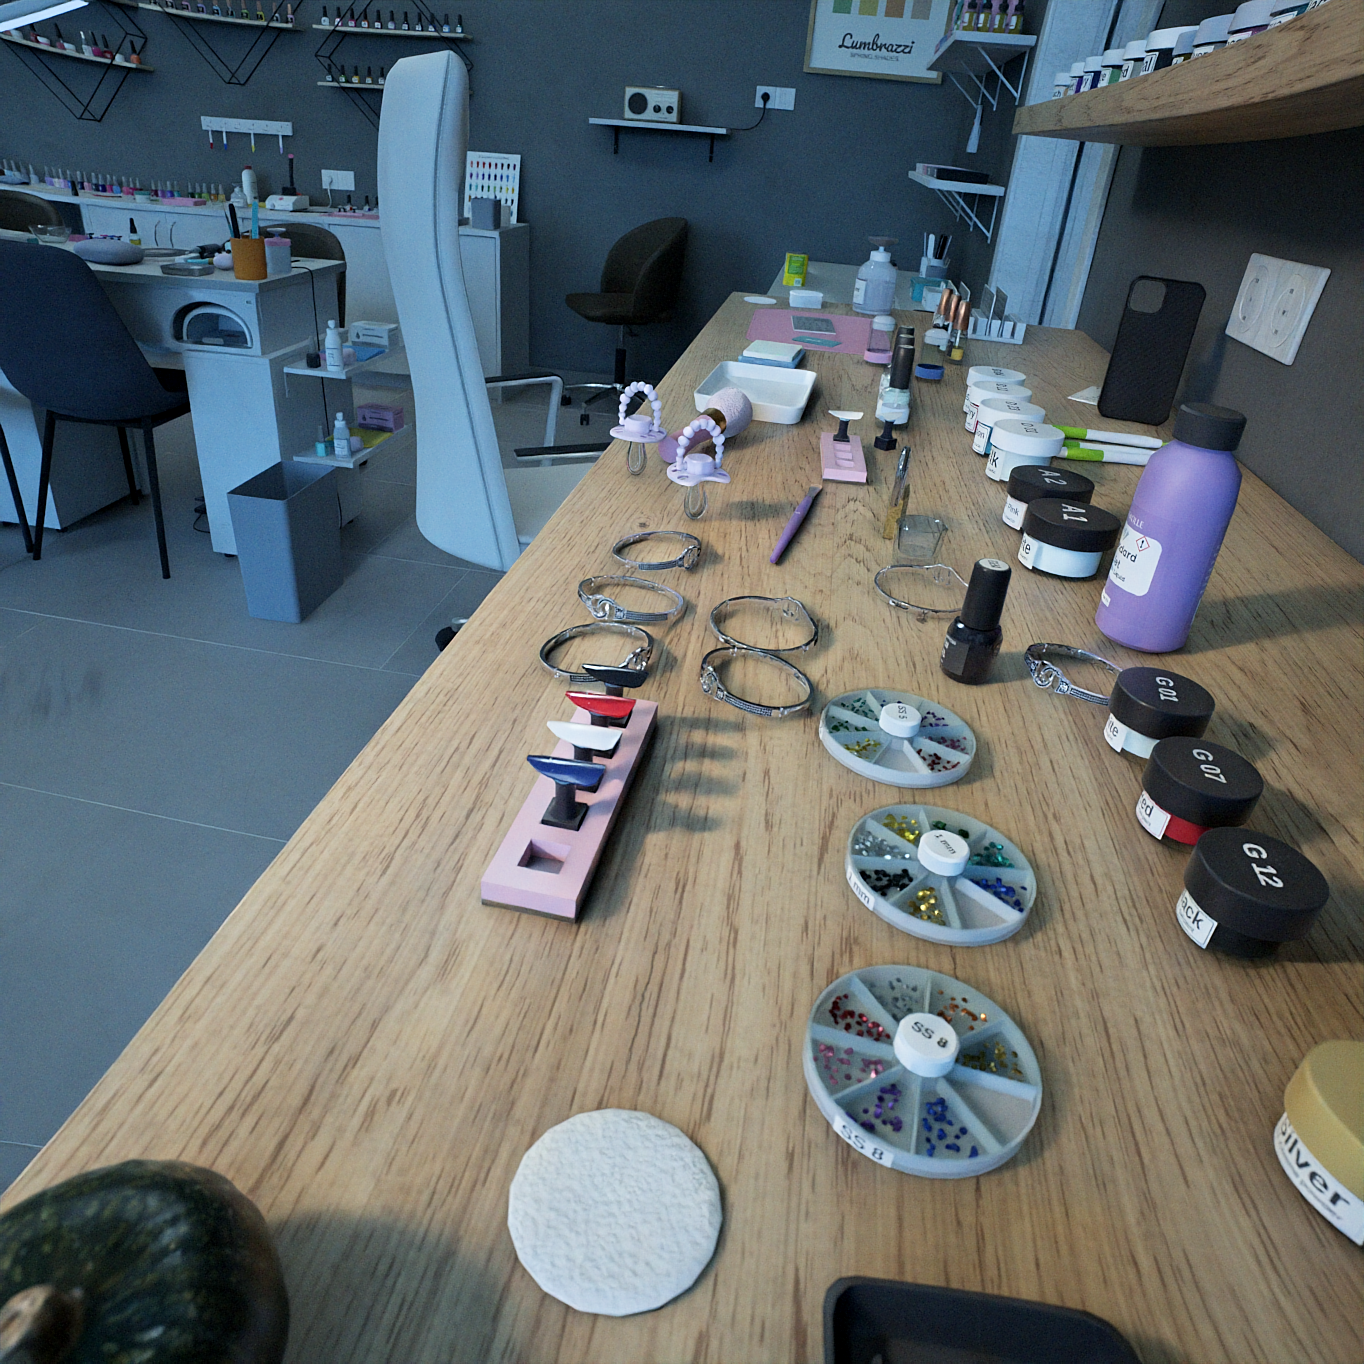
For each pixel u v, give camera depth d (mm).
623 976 306
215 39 4320
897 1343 211
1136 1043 295
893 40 3854
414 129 1484
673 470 655
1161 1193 251
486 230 4084
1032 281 2516
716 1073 276
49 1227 178
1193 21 1298
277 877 333
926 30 3817
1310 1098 246
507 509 1790
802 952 320
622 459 778
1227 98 617
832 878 354
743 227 4318
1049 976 318
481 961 307
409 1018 285
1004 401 865
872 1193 247
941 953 325
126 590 2538
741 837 370
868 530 676
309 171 4529
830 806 392
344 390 2852
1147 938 337
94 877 1606
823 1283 225
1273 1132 270
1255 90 580
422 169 1484
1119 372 1013
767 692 469
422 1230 229
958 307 1206
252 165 4560
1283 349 875
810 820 383
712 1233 232
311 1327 209
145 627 2371
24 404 2620
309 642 2367
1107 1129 267
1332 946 339
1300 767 443
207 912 1561
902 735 424
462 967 304
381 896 329
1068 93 1199
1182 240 1195
